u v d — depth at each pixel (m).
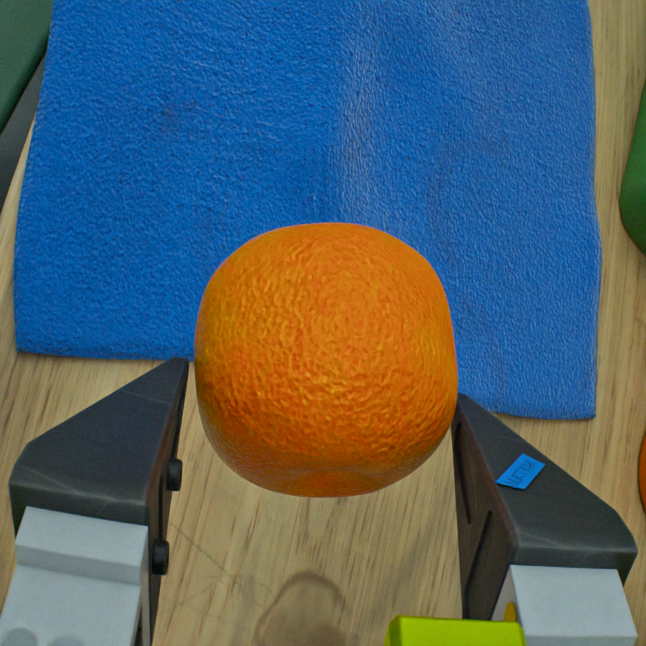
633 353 0.542
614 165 0.557
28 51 0.644
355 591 0.413
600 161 0.549
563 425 0.499
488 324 0.473
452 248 0.467
